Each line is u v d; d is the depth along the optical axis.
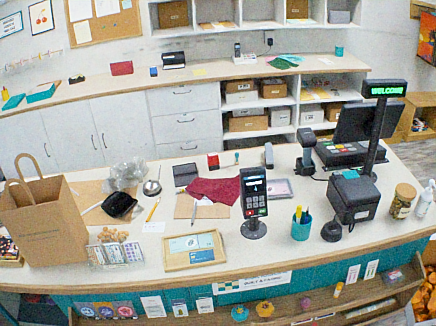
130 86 2.399
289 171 1.491
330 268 1.245
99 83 2.515
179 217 1.277
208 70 2.570
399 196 1.144
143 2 2.426
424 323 1.587
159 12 2.467
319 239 1.163
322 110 2.869
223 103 2.716
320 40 2.864
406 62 3.106
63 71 2.628
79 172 1.545
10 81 2.536
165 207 1.331
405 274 1.319
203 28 2.395
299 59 2.687
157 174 1.510
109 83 2.492
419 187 1.355
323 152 1.512
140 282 1.037
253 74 2.469
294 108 2.800
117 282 1.036
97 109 2.422
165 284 1.045
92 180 1.485
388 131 1.388
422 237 1.165
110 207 1.258
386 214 1.239
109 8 2.384
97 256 1.070
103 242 1.132
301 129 1.416
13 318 1.246
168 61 2.686
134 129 2.582
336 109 2.881
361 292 1.277
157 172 1.522
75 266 1.083
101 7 2.362
